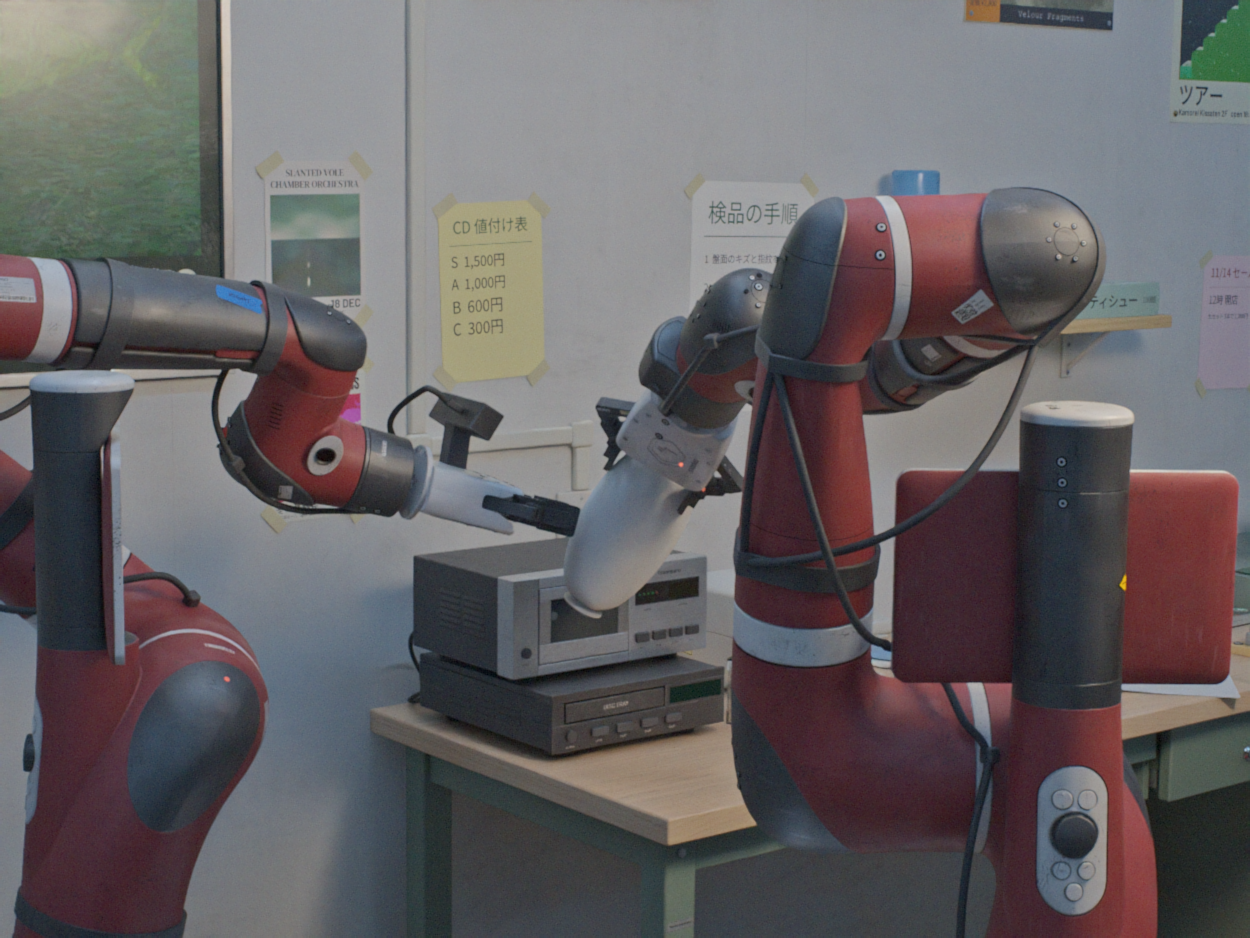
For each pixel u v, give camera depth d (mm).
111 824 1786
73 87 2310
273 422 2082
